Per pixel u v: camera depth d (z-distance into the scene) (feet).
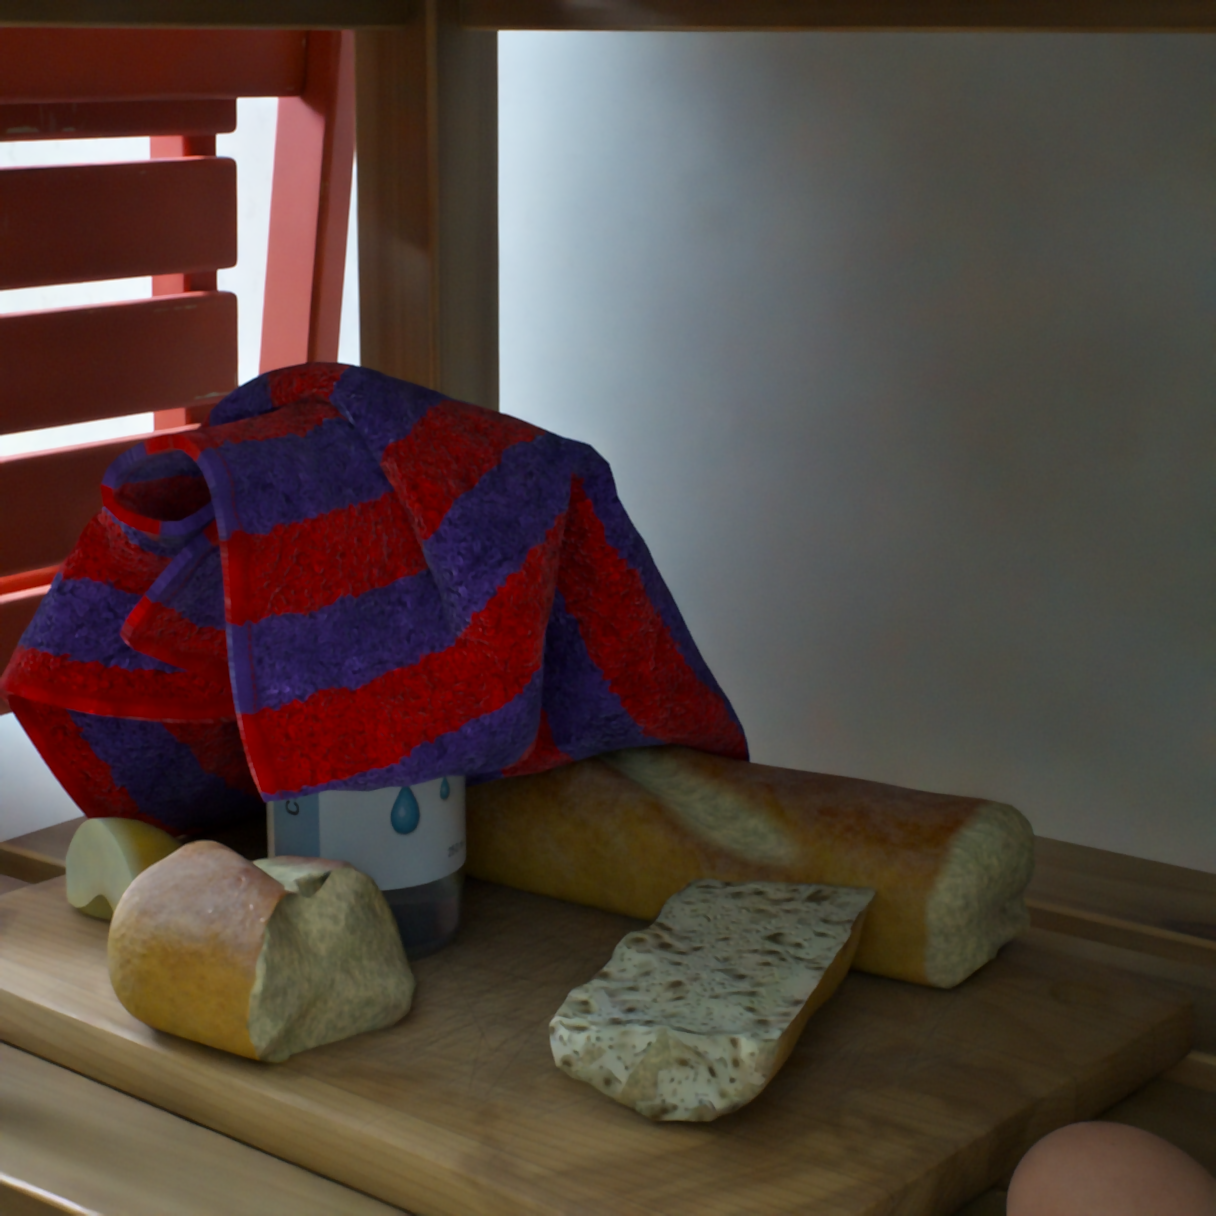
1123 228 2.928
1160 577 2.977
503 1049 2.213
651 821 2.484
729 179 3.251
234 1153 2.138
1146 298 2.926
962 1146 2.030
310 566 2.217
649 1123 2.064
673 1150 2.014
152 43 3.160
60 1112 2.218
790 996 2.078
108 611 2.476
